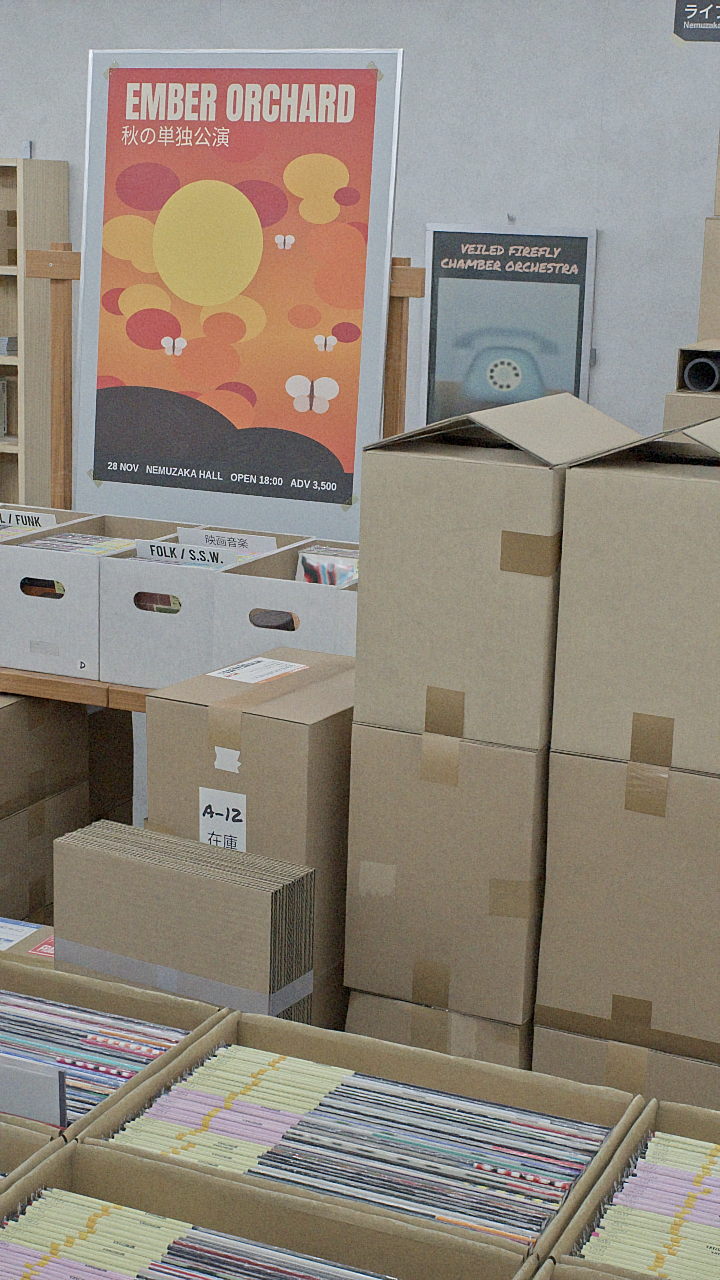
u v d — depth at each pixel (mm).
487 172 4235
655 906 2284
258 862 2367
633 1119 1402
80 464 3517
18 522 3307
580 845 2312
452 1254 1220
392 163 3210
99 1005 1602
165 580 2950
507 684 2299
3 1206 1250
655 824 2264
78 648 3039
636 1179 1324
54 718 3188
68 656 3049
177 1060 1461
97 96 3413
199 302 3382
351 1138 1371
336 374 3296
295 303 3310
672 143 4063
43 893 3215
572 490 2233
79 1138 1336
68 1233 1230
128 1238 1230
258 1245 1224
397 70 3187
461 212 4276
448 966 2402
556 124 4154
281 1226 1268
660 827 2262
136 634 2989
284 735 2413
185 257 3382
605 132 4115
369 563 2349
